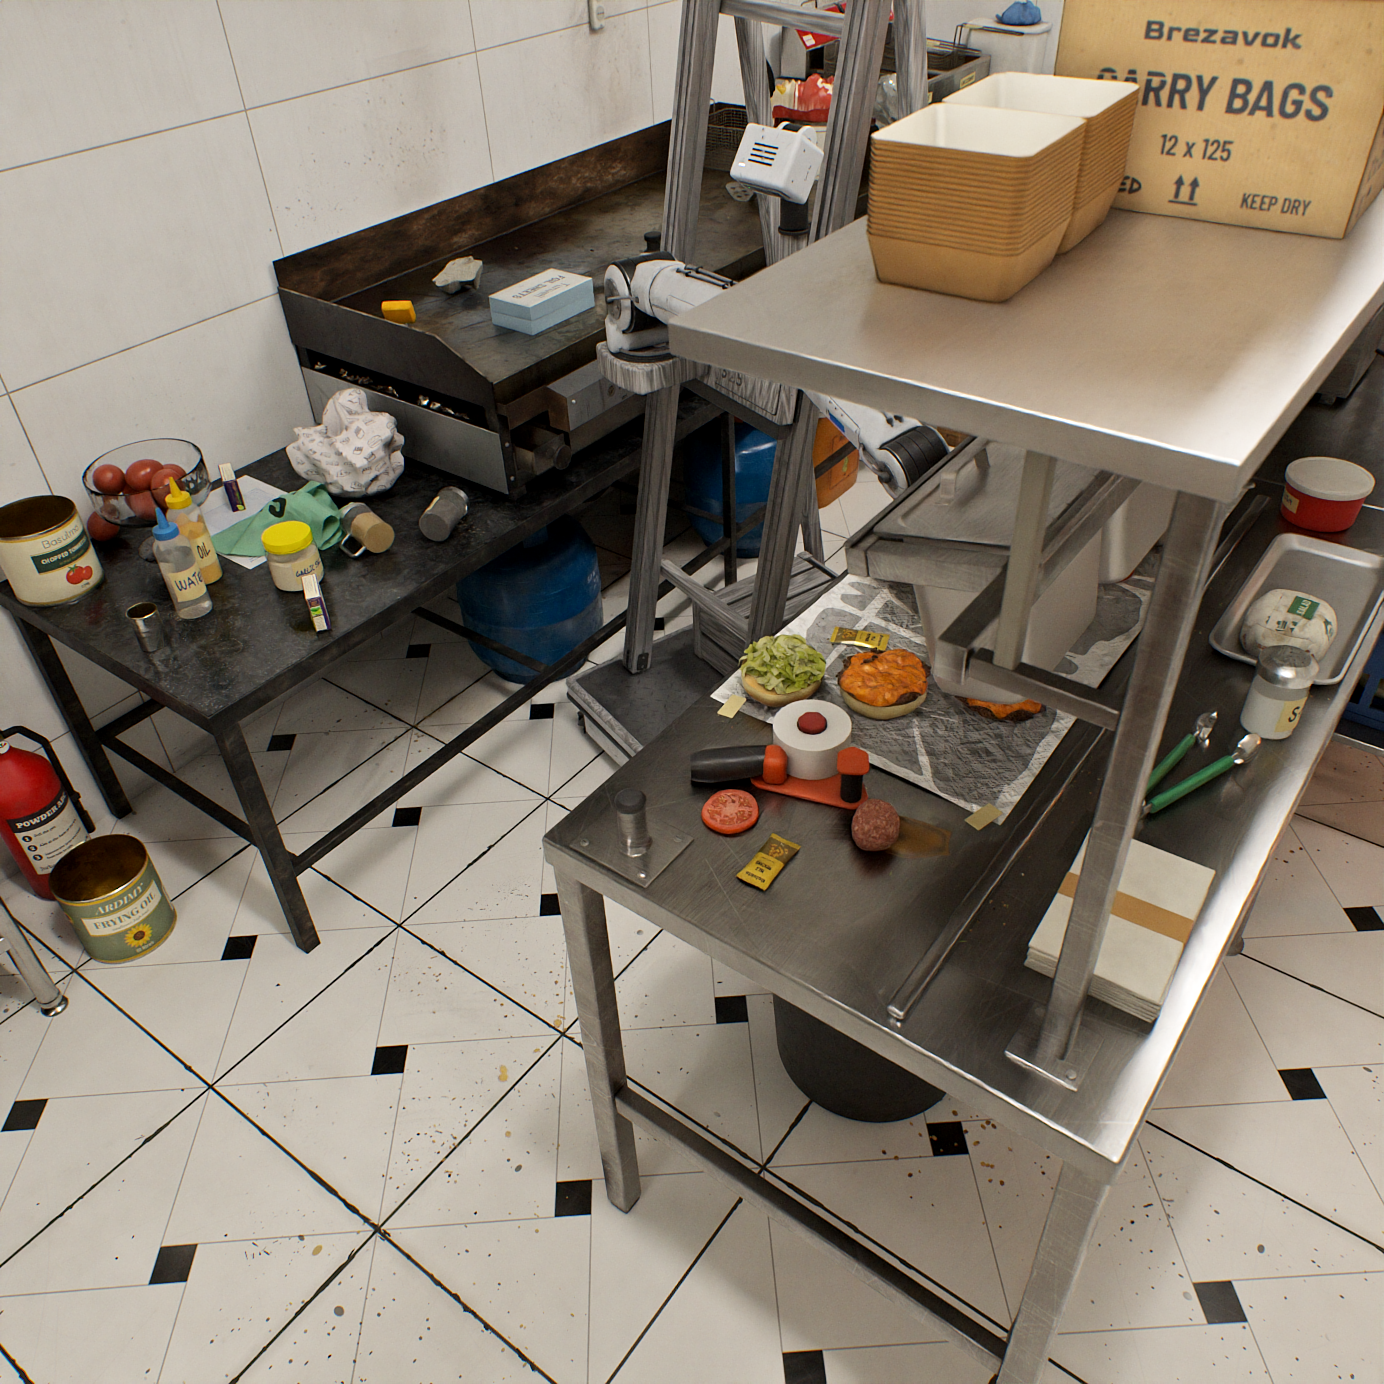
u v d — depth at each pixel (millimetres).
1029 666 905
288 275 2527
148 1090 2099
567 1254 1841
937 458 1456
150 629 2051
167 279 2330
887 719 1501
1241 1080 2038
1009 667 899
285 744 2832
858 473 3793
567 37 2943
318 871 2500
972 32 3780
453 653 3099
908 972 1195
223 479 2419
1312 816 2525
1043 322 840
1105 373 769
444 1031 2173
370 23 2492
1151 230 985
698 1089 2059
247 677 2006
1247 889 1265
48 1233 1901
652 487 2459
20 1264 1864
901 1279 1463
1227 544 1783
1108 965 1151
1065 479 1155
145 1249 1874
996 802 1381
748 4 1957
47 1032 2205
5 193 2045
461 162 2812
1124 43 960
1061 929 1188
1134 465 707
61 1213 1926
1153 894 1219
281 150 2429
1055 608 1179
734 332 846
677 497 3712
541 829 2575
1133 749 863
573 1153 1973
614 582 3340
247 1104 2069
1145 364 777
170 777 2429
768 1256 1828
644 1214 1887
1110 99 961
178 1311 1797
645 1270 1818
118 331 2288
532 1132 2006
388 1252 1855
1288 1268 1789
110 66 2110
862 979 1190
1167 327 824
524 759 2758
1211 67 935
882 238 886
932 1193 1898
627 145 3233
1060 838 1333
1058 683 887
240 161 2366
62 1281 1840
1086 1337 1721
